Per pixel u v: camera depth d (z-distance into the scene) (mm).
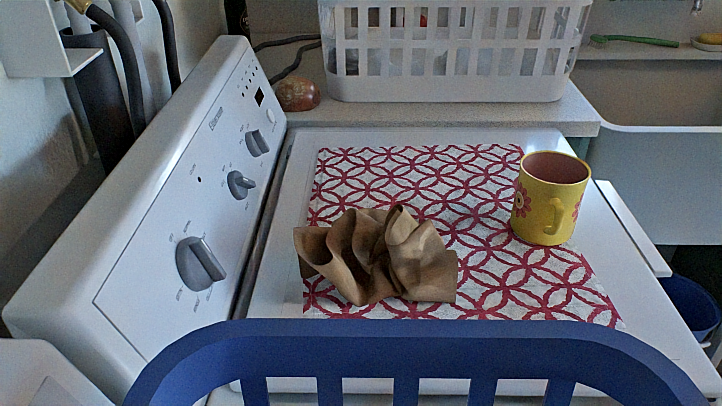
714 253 1821
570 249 692
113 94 732
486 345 351
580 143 1129
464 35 1412
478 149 920
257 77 940
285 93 1098
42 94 675
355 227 615
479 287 635
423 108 1131
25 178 642
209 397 544
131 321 453
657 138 1131
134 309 461
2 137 602
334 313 602
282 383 533
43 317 397
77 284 416
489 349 353
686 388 314
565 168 706
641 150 1150
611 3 1536
